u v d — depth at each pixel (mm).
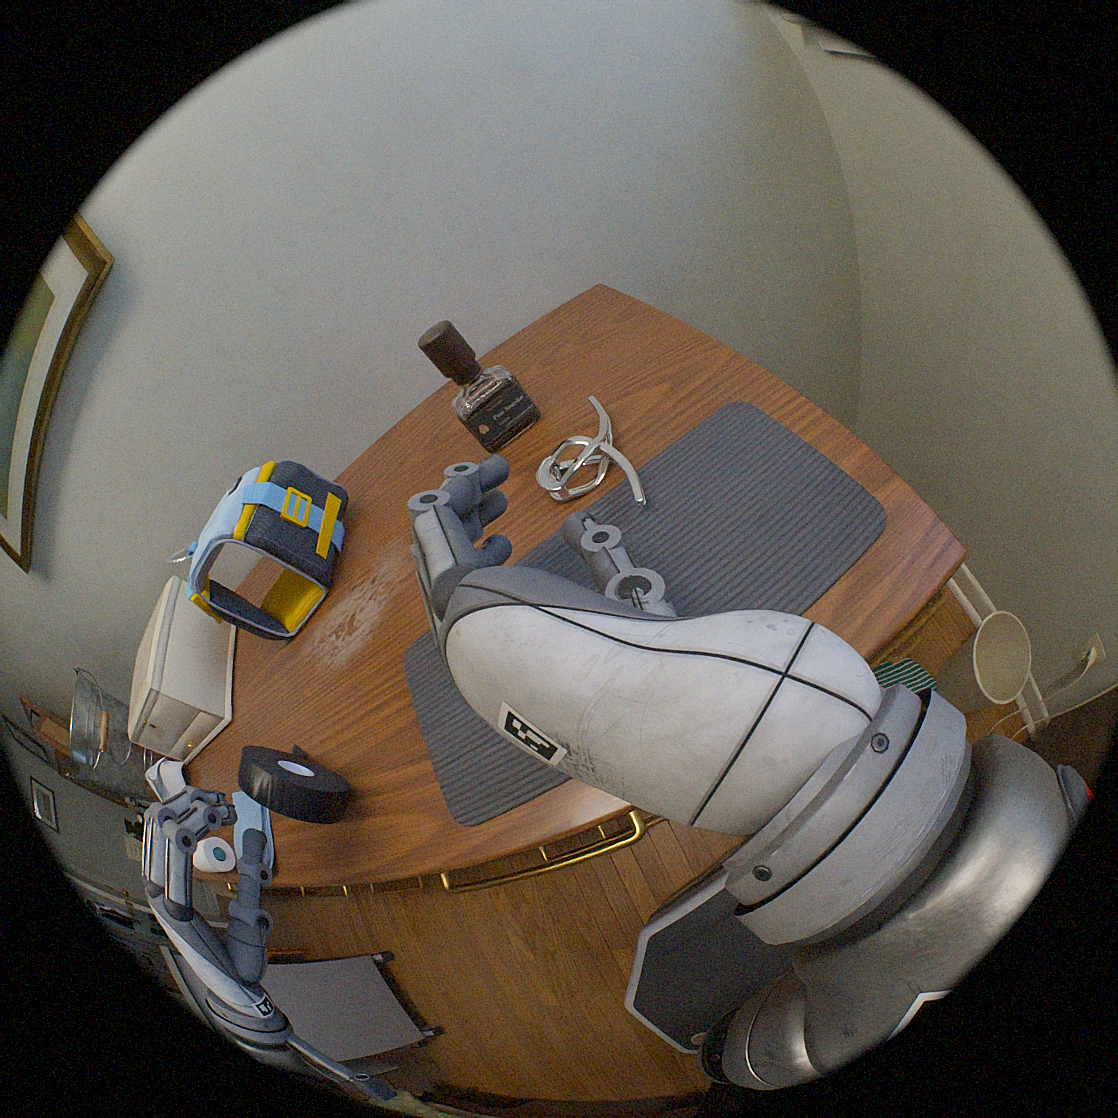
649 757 70
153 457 323
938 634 658
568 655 80
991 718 469
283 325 319
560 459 292
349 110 161
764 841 52
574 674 78
